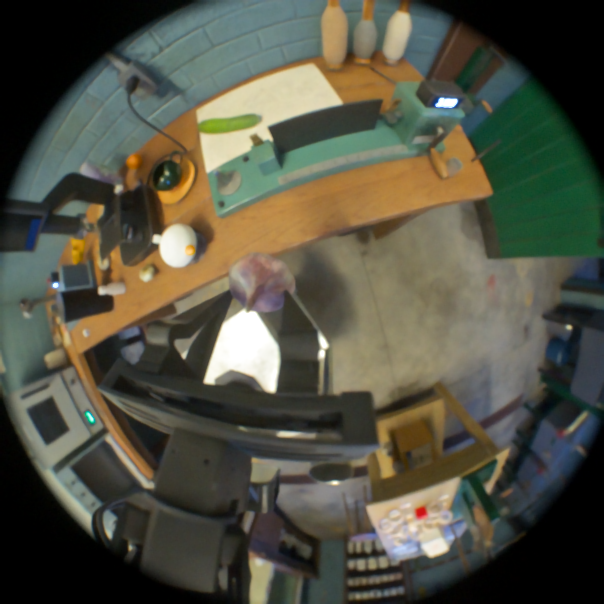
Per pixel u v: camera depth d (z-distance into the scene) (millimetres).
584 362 498
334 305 1289
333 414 69
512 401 1217
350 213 356
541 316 1063
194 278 412
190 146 364
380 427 1178
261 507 82
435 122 205
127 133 292
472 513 350
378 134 293
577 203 250
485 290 1137
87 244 458
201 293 1387
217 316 141
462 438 1342
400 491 600
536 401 1090
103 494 442
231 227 385
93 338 520
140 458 695
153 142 370
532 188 492
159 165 313
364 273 1237
